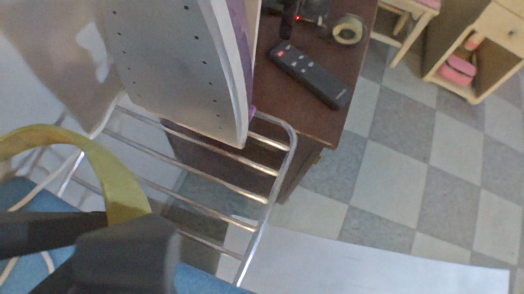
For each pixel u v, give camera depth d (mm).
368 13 665
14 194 258
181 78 208
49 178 266
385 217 1157
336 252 413
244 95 243
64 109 416
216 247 280
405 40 1278
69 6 342
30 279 230
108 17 173
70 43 374
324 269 402
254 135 329
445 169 1266
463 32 1096
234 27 240
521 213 1214
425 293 397
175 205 1104
